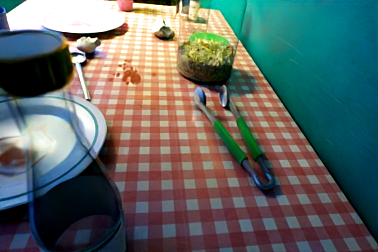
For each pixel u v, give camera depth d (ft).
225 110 1.557
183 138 1.314
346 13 1.238
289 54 1.751
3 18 1.351
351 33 1.208
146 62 1.939
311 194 1.125
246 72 2.001
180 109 1.511
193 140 1.311
